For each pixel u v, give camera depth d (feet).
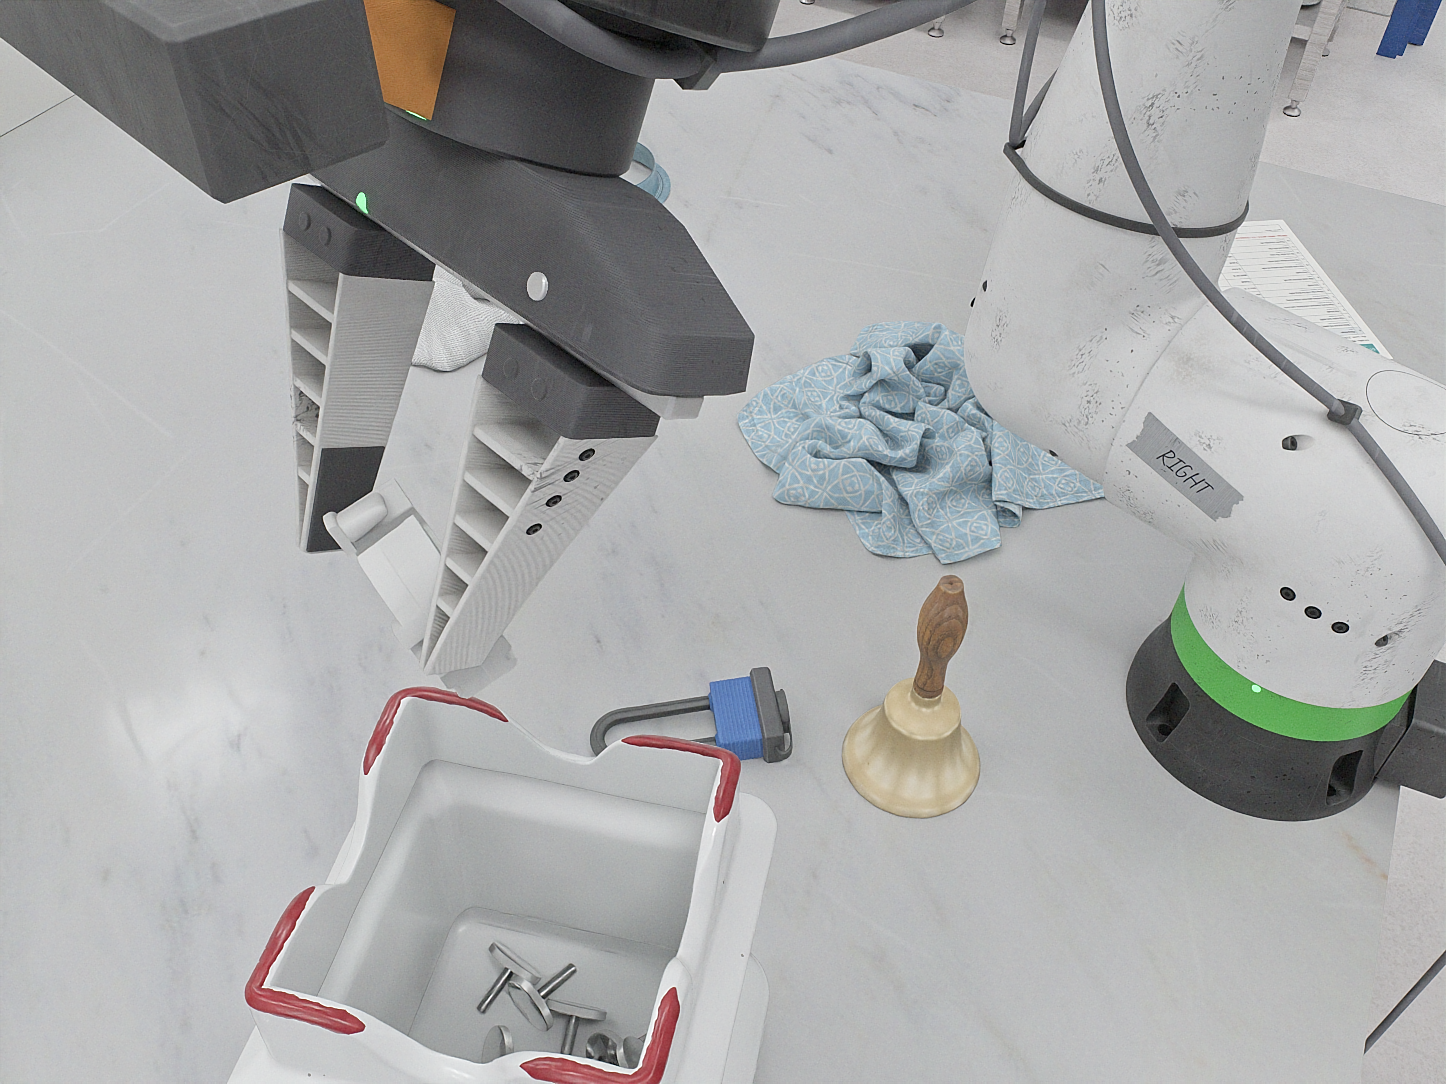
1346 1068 2.184
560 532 0.986
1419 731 2.409
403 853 1.777
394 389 1.134
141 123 0.657
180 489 3.057
